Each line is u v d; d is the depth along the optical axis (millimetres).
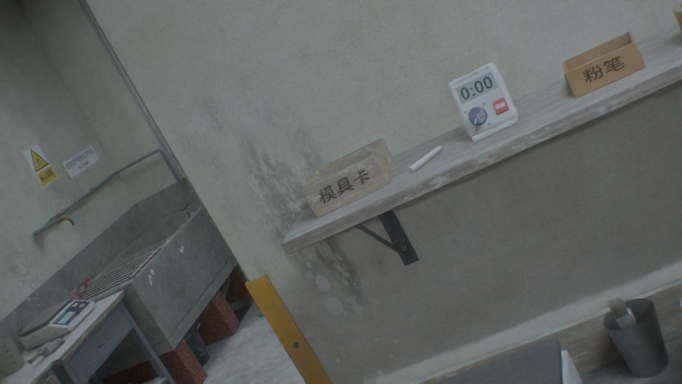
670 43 1150
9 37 5336
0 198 4698
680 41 1132
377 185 1236
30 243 4788
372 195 1227
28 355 4222
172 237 5063
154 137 5753
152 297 4601
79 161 5535
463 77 1205
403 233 1434
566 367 1325
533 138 1112
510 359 1388
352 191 1246
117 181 5862
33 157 5111
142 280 4580
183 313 4814
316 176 1323
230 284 5925
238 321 5419
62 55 5658
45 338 4223
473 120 1187
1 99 5034
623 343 1312
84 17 5522
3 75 5137
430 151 1291
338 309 1520
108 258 5421
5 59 5215
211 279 5249
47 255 4885
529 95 1296
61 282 4905
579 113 1087
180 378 4728
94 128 5819
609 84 1119
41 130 5291
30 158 5080
